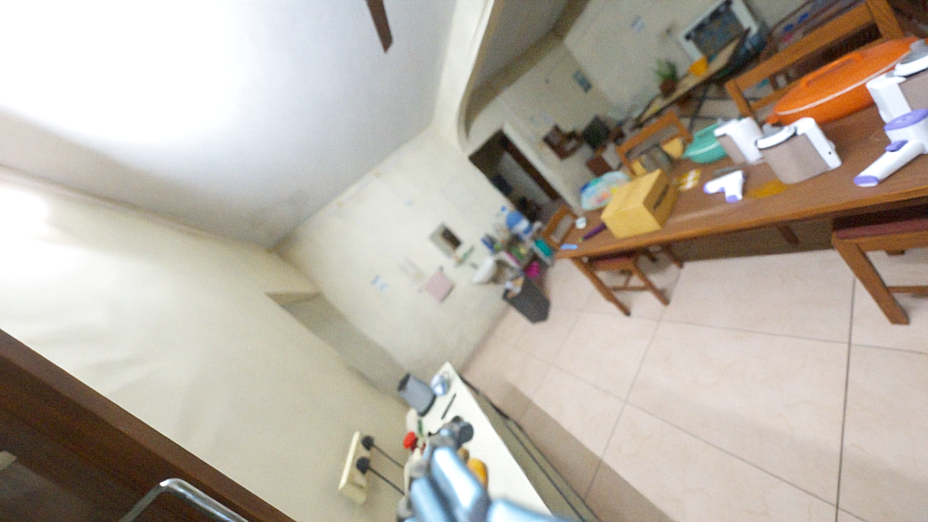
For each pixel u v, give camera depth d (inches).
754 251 49.26
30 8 23.42
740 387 36.36
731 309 44.85
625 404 47.02
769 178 28.69
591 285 82.96
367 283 99.96
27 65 25.46
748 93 94.94
